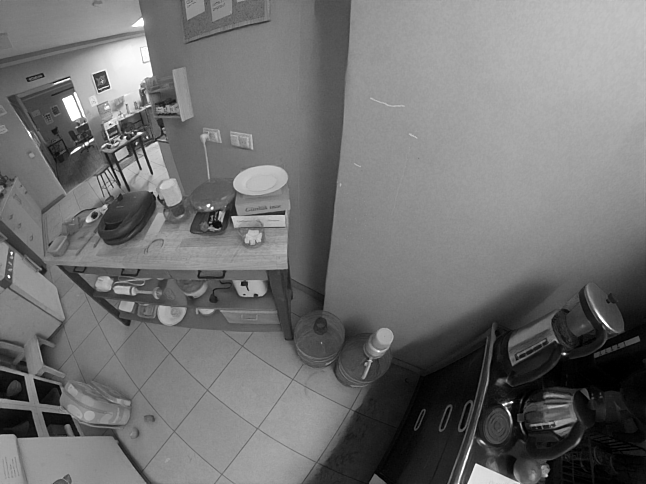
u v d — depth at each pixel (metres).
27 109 3.178
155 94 1.050
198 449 0.838
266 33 0.588
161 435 0.842
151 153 3.563
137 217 0.761
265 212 0.798
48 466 0.273
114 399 0.789
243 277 0.865
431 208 0.565
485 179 0.428
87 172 3.353
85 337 1.159
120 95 2.957
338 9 0.442
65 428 0.614
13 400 0.423
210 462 0.794
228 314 1.216
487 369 0.480
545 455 0.209
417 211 0.596
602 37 0.114
